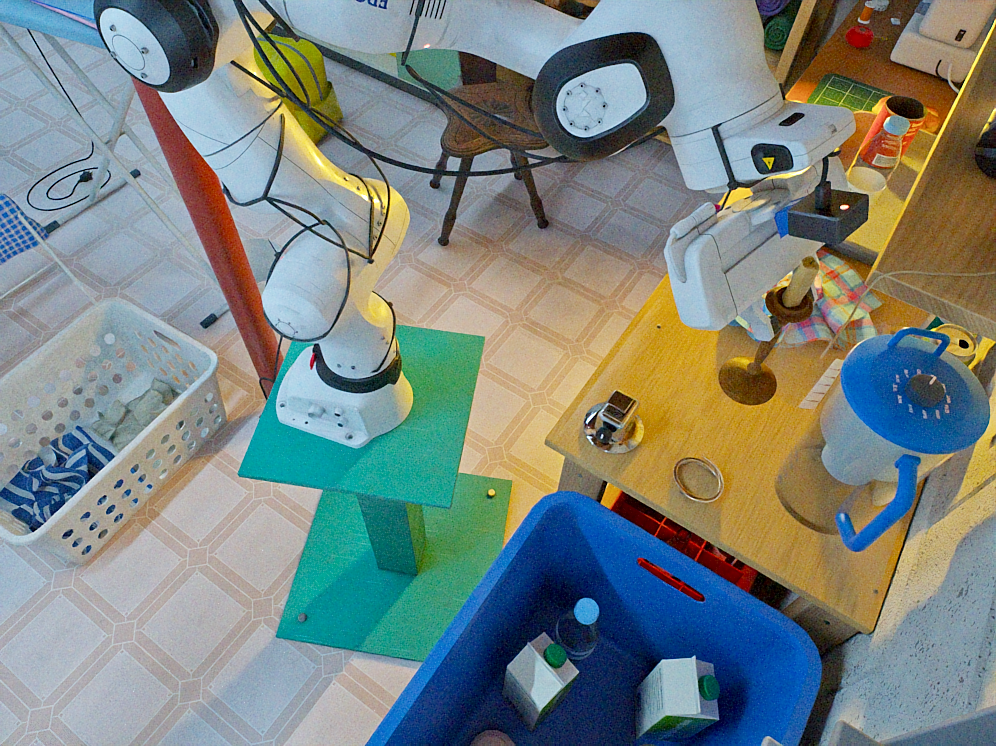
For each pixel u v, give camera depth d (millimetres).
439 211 2488
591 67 515
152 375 2036
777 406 1007
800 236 539
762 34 513
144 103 1145
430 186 2544
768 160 509
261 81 736
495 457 1917
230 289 1502
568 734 1072
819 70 1728
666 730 995
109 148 2043
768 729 831
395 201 917
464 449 1929
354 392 1050
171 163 1240
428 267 2327
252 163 760
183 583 1690
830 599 845
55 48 1910
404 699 794
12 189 2488
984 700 534
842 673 854
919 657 678
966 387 722
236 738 1500
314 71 2504
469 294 2262
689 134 538
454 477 1094
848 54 1775
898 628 765
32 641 1602
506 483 1856
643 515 1544
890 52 1787
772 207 559
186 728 1508
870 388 719
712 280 547
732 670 985
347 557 1725
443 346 1244
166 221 2069
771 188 600
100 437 1905
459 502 1820
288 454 1109
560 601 1165
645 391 1015
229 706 1536
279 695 1552
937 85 1704
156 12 580
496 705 1093
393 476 1092
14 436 1767
